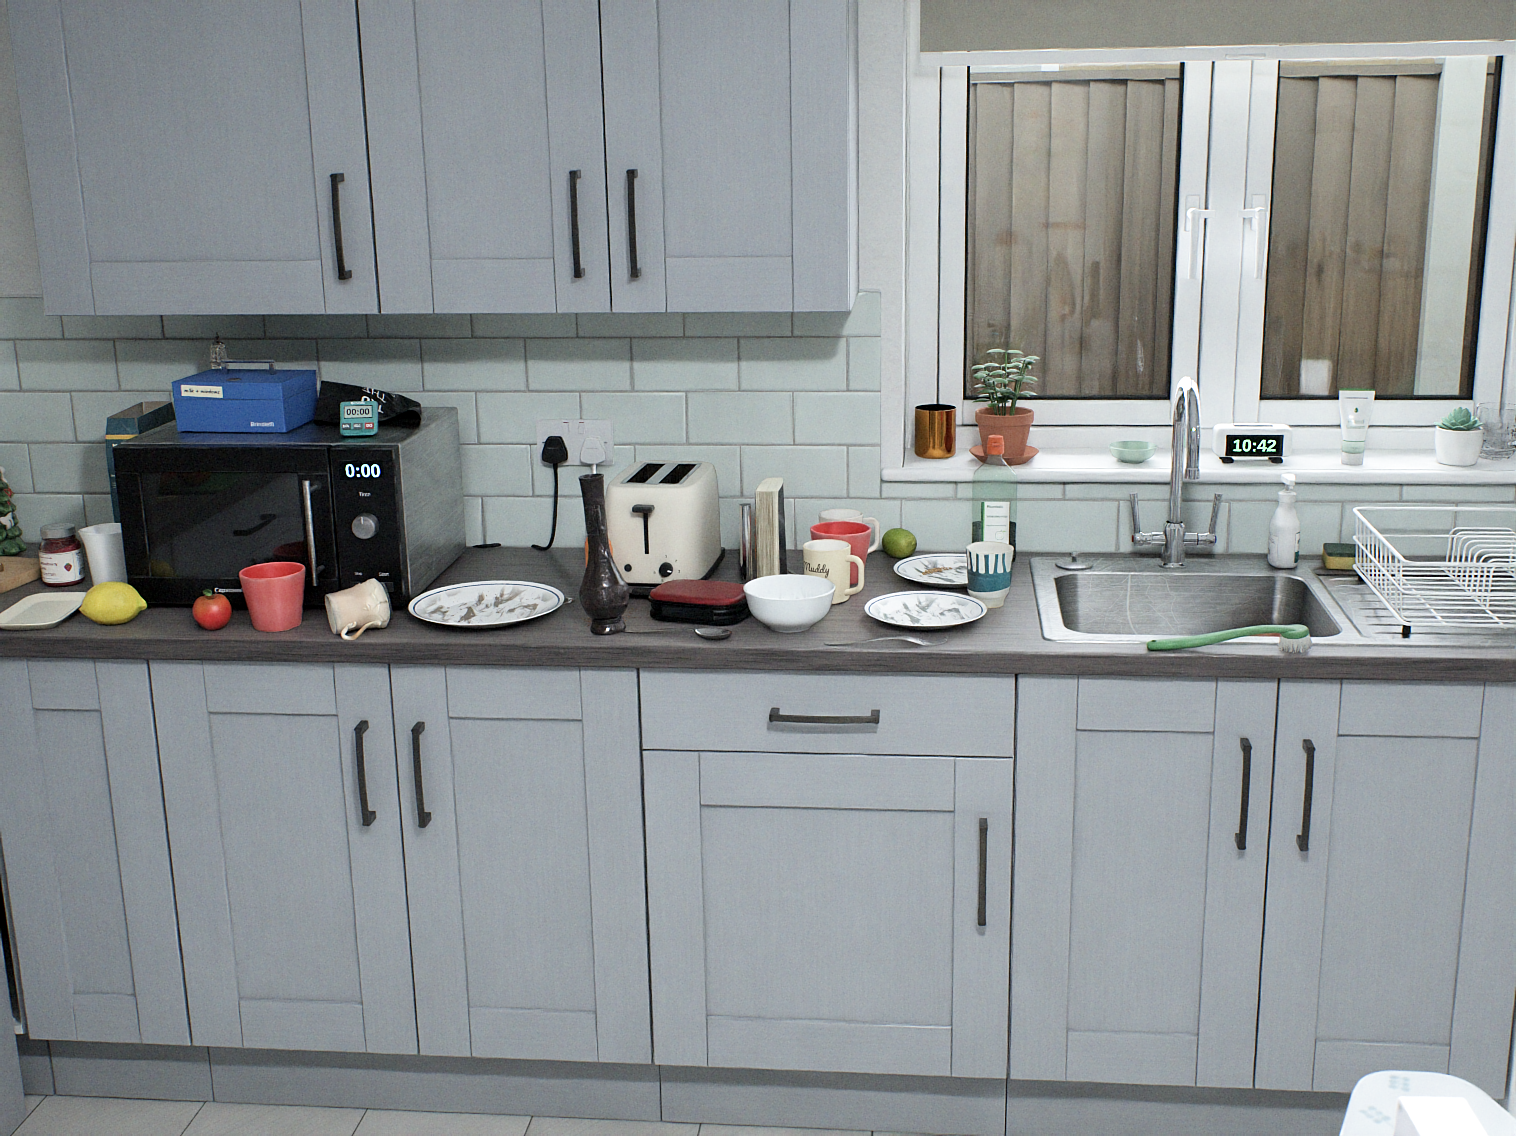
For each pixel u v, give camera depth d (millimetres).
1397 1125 1131
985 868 2759
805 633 2790
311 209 2922
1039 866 2790
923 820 2802
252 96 2883
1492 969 2756
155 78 2892
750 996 2916
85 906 3004
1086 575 3111
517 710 2814
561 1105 3068
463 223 2902
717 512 3130
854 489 3259
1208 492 3192
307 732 2874
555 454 3269
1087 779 2755
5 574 3147
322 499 2893
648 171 2837
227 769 2907
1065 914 2807
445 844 2890
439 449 3111
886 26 3046
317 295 2949
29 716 2908
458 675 2809
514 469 3318
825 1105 3013
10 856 2981
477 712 2822
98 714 2905
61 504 3433
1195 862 2772
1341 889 2759
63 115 2914
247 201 2930
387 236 2910
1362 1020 2813
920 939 2857
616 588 2777
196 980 3007
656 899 2876
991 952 2838
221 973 2998
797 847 2837
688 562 2976
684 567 2974
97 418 3378
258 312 2967
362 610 2812
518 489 3328
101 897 2996
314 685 2840
